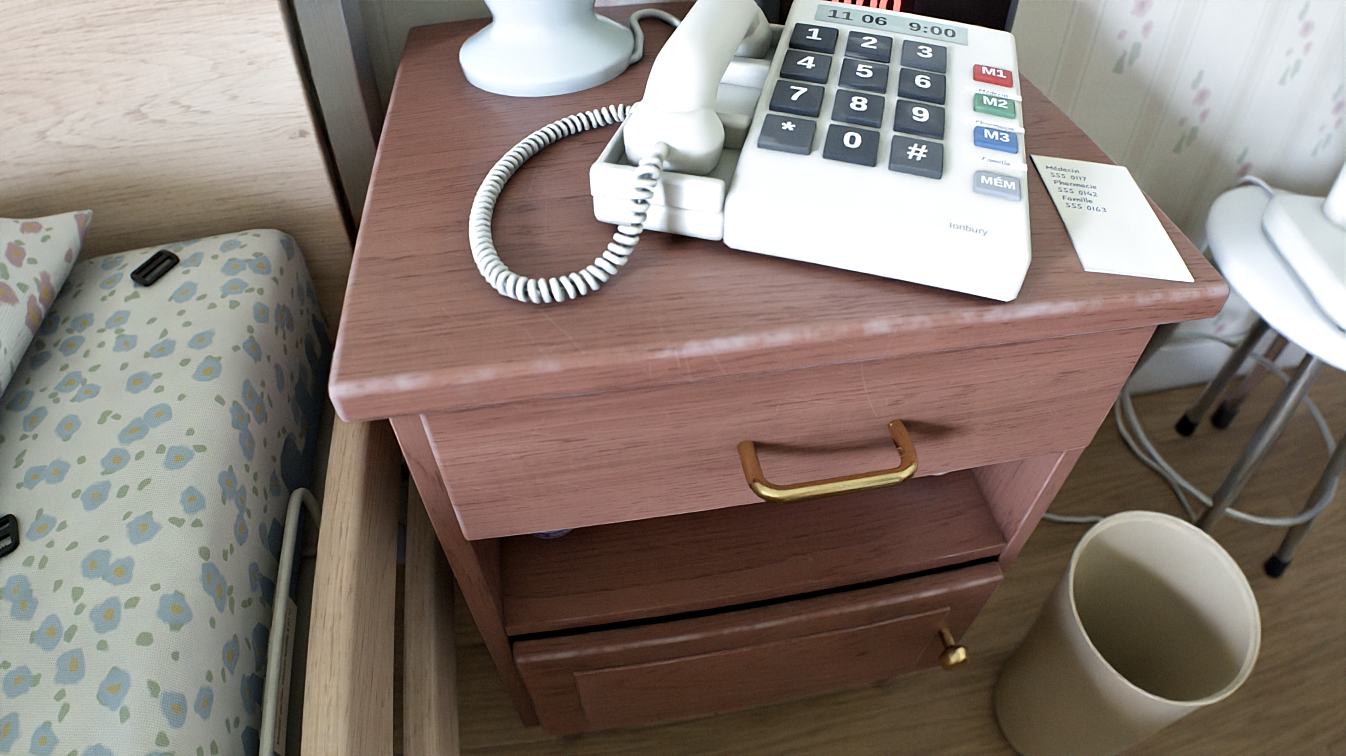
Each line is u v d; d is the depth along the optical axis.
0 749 0.260
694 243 0.368
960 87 0.390
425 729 0.510
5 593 0.313
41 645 0.297
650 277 0.350
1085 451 1.062
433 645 0.558
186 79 0.463
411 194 0.398
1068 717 0.664
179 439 0.386
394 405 0.315
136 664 0.298
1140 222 0.388
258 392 0.450
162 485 0.365
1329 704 0.771
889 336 0.335
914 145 0.354
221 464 0.392
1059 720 0.679
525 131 0.442
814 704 0.824
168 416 0.396
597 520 0.418
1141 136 0.783
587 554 0.577
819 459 0.412
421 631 0.562
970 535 0.586
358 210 0.575
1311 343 0.592
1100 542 0.703
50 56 0.423
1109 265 0.361
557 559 0.574
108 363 0.425
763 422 0.380
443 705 0.550
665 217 0.357
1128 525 0.691
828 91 0.388
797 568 0.569
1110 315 0.351
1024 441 0.437
